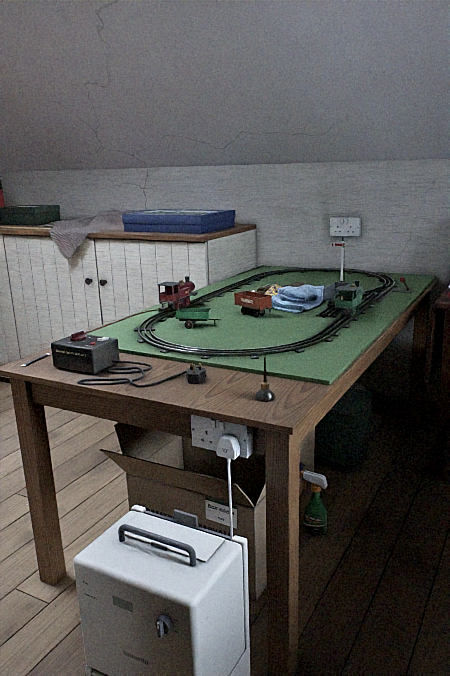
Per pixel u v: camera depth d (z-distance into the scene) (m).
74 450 2.704
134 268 2.847
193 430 1.354
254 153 2.889
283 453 1.267
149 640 1.144
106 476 2.467
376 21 2.080
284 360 1.576
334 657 1.531
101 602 1.184
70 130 3.199
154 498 1.817
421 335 2.683
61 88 2.923
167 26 2.387
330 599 1.735
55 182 3.626
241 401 1.343
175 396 1.384
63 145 3.342
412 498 2.238
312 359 1.577
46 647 1.592
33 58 2.799
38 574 1.881
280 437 1.259
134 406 1.468
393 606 1.701
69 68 2.781
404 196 2.655
